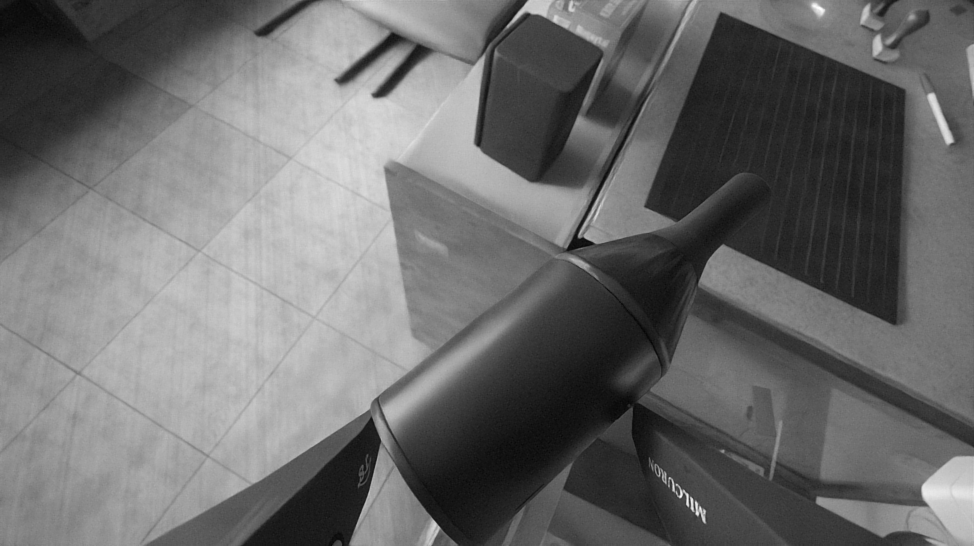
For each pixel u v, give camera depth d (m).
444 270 0.763
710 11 0.670
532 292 0.110
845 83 0.628
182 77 1.675
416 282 0.893
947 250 0.521
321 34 1.865
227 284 1.352
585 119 0.676
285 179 1.537
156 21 1.780
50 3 1.576
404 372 1.304
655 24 0.801
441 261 0.736
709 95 0.581
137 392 1.193
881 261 0.496
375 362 1.306
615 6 0.564
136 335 1.256
